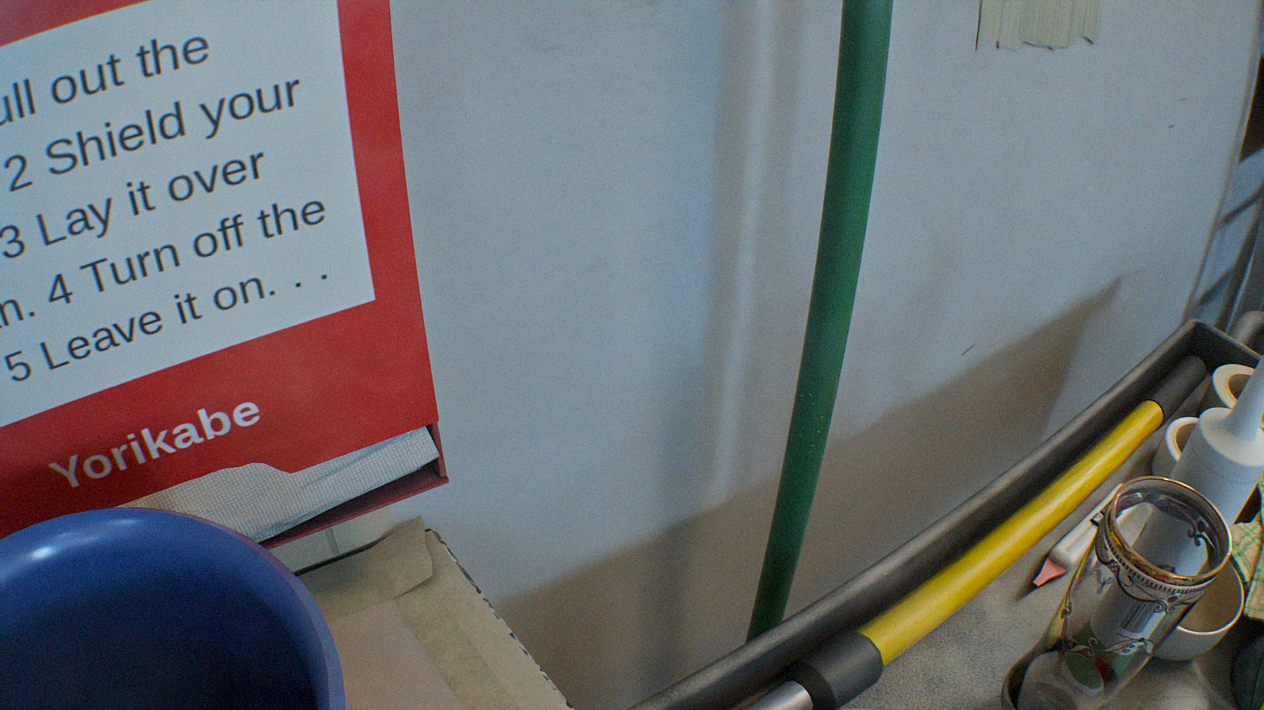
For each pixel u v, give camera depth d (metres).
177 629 0.219
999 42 0.497
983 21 0.477
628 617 0.588
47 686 0.198
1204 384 0.708
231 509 0.264
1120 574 0.293
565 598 0.532
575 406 0.446
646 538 0.546
